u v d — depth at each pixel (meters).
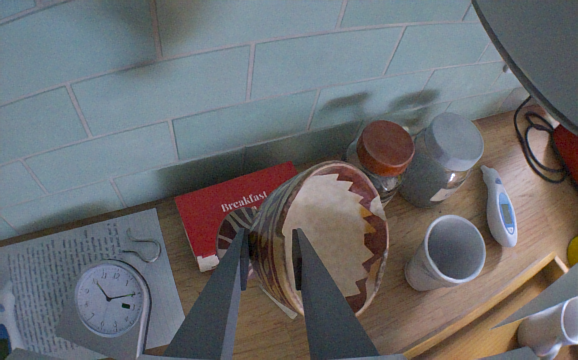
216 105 0.368
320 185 0.195
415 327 0.443
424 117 0.545
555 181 0.578
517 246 0.513
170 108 0.348
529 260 0.503
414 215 0.520
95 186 0.410
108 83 0.292
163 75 0.309
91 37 0.247
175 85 0.324
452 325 0.403
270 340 0.420
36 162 0.335
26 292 0.402
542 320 0.388
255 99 0.383
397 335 0.436
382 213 0.196
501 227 0.489
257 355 0.410
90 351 0.383
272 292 0.164
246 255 0.154
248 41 0.311
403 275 0.475
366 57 0.380
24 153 0.317
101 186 0.414
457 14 0.360
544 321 0.383
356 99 0.443
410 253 0.491
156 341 0.402
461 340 0.429
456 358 0.416
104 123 0.330
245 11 0.281
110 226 0.462
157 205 0.485
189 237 0.389
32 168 0.340
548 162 0.604
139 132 0.360
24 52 0.229
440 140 0.437
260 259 0.162
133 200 0.465
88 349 0.384
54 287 0.412
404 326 0.442
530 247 0.514
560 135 0.592
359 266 0.198
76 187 0.399
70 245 0.442
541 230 0.531
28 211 0.399
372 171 0.402
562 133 0.586
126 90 0.307
